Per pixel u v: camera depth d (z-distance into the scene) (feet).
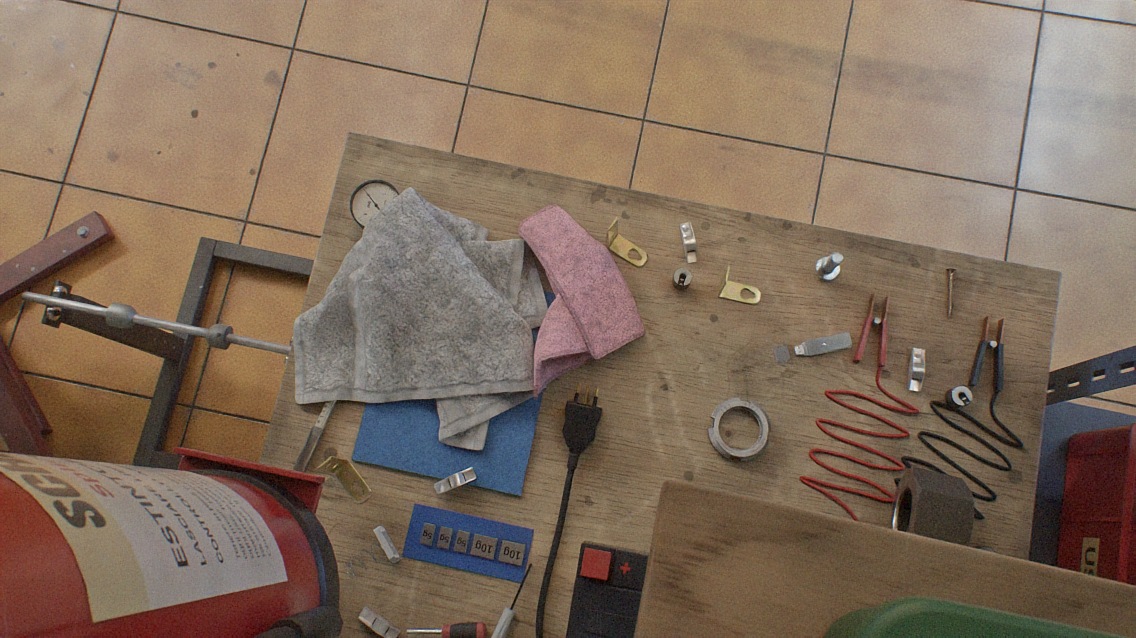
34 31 6.236
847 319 3.268
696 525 1.135
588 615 2.771
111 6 6.258
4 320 5.887
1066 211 5.846
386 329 3.159
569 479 3.155
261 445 5.705
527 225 3.283
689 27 6.138
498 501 3.182
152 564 1.249
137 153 6.068
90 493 1.232
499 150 6.016
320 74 6.140
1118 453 3.514
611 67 6.101
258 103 6.113
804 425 3.204
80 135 6.110
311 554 1.900
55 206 6.022
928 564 1.121
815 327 3.265
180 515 1.420
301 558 1.833
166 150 6.068
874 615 0.860
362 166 3.416
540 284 3.290
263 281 5.893
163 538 1.316
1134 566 3.806
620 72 6.093
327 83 6.128
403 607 3.127
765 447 3.164
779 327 3.268
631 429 3.215
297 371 3.267
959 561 1.121
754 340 3.262
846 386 3.225
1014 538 3.121
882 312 3.262
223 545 1.496
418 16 6.199
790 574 1.122
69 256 5.859
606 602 2.781
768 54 6.089
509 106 6.069
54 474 1.214
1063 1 6.098
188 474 1.697
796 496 3.161
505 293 3.272
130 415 5.759
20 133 6.110
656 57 6.117
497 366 3.170
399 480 3.204
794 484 3.168
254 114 6.100
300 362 3.271
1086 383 3.287
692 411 3.222
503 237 3.354
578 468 3.196
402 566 3.151
